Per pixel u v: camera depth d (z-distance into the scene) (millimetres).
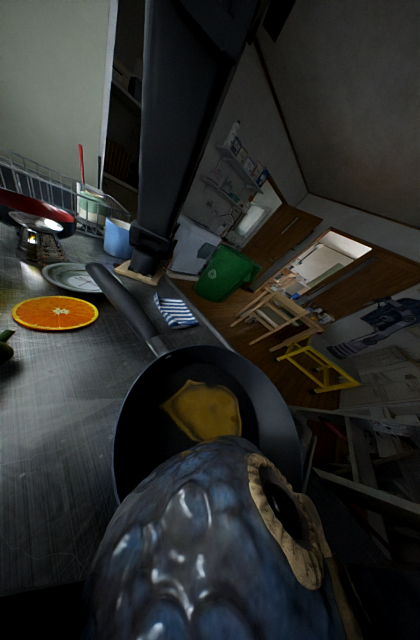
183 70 93
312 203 2718
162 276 406
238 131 1565
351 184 1972
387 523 868
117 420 106
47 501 92
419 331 2108
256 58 1220
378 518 670
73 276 238
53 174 613
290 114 1548
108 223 311
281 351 2058
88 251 330
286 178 2286
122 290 172
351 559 167
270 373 1556
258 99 1427
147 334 166
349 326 2650
